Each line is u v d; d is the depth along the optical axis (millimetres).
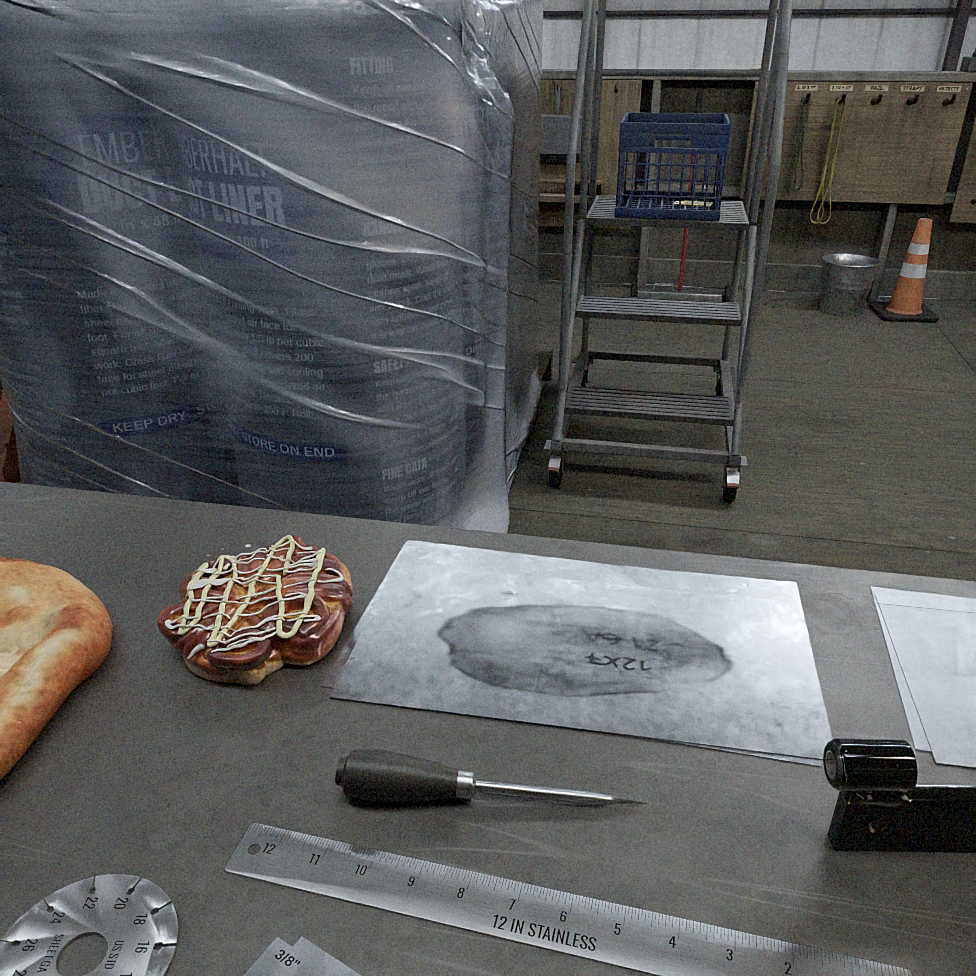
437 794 450
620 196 2855
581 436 2984
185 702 527
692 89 4152
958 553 2322
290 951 384
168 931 392
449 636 580
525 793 454
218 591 575
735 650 565
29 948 385
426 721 512
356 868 422
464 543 685
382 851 431
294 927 396
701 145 2553
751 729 503
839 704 523
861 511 2522
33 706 494
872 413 3144
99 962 382
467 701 525
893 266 4362
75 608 559
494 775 475
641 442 2939
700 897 408
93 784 471
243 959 383
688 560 662
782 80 2205
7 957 382
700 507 2547
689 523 2467
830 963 378
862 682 540
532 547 679
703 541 2382
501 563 657
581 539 2394
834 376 3470
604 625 590
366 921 398
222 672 532
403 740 498
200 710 521
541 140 4223
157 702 527
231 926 397
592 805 456
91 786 470
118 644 576
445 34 1574
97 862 427
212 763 484
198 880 418
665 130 2552
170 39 1504
